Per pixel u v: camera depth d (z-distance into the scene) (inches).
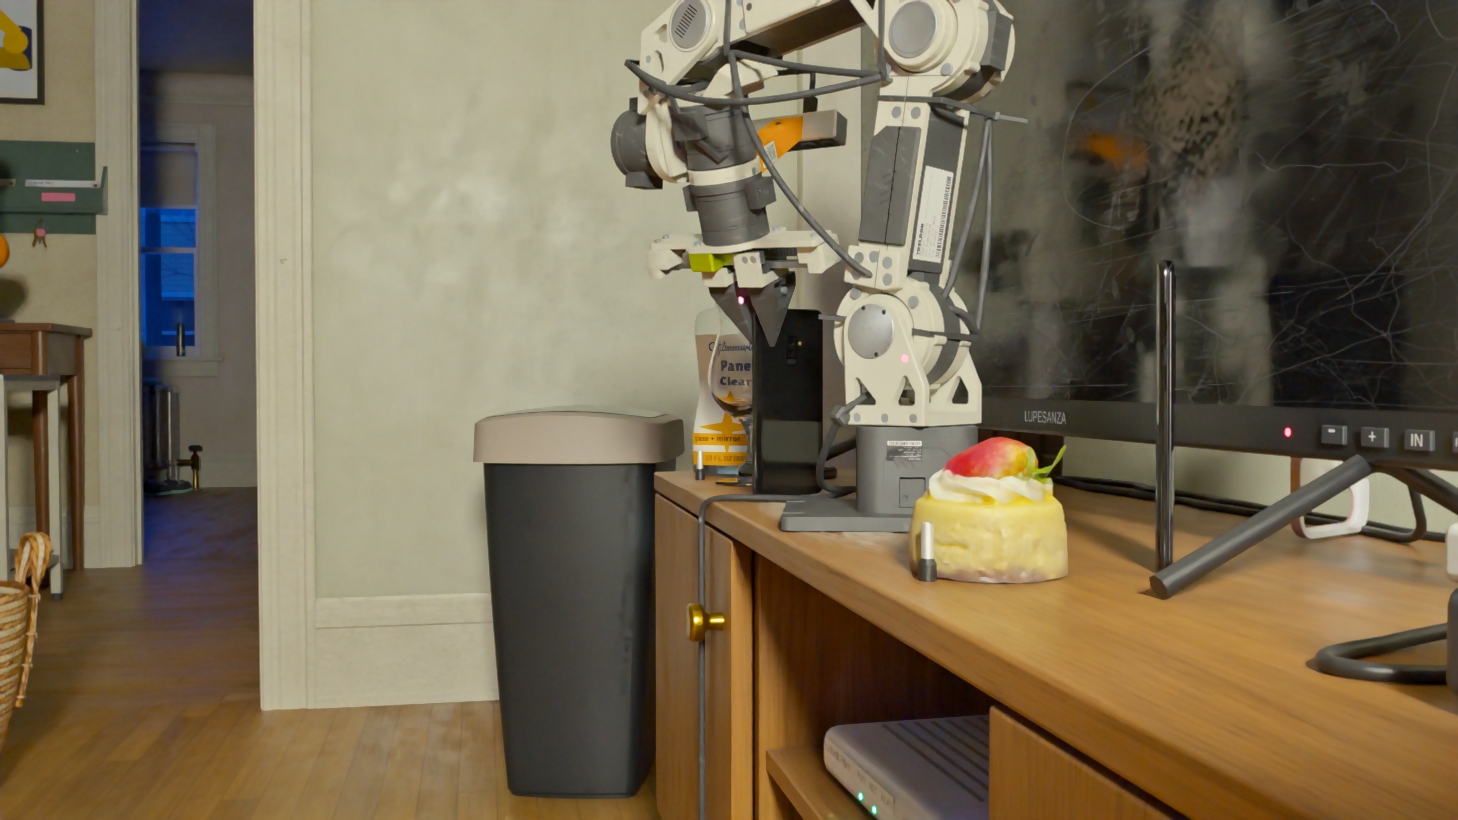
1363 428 22.53
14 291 160.08
